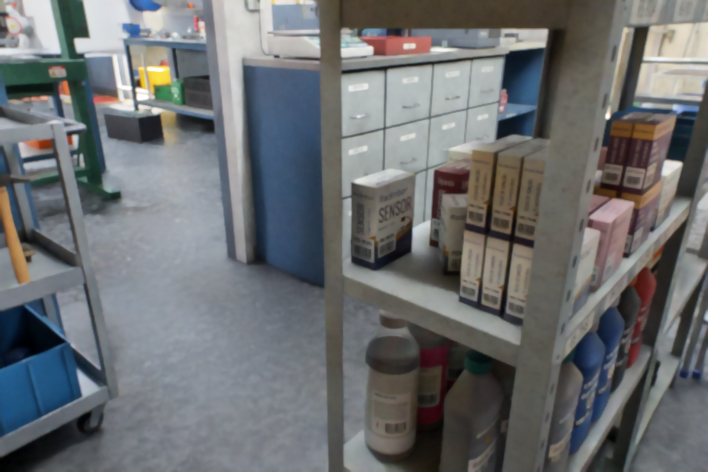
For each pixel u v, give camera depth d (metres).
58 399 1.430
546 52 1.099
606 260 0.665
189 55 6.506
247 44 2.266
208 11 2.213
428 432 0.913
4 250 1.545
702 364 1.732
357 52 2.158
